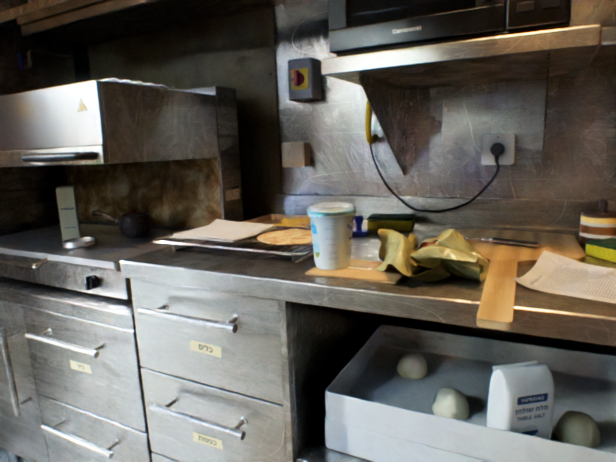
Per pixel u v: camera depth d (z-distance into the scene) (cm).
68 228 140.7
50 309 123.8
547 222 123.8
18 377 139.1
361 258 97.9
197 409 103.8
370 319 132.6
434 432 84.3
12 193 173.7
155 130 120.6
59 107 111.1
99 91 104.5
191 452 107.6
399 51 94.0
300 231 108.7
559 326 63.4
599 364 105.2
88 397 123.2
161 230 157.9
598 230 99.1
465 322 69.5
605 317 60.7
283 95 156.5
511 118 125.4
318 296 80.8
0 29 165.5
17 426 145.6
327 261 87.0
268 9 152.3
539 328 64.7
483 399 99.9
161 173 158.2
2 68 167.2
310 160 156.4
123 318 109.9
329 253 86.5
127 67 186.3
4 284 137.8
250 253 106.3
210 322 89.8
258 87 159.7
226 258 102.2
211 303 95.6
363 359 115.2
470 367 114.6
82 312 117.2
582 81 116.0
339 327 111.7
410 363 110.2
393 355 123.0
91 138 107.8
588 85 115.6
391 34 95.9
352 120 146.8
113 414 119.3
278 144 160.2
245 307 91.5
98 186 174.6
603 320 60.7
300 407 95.1
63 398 129.2
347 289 77.9
